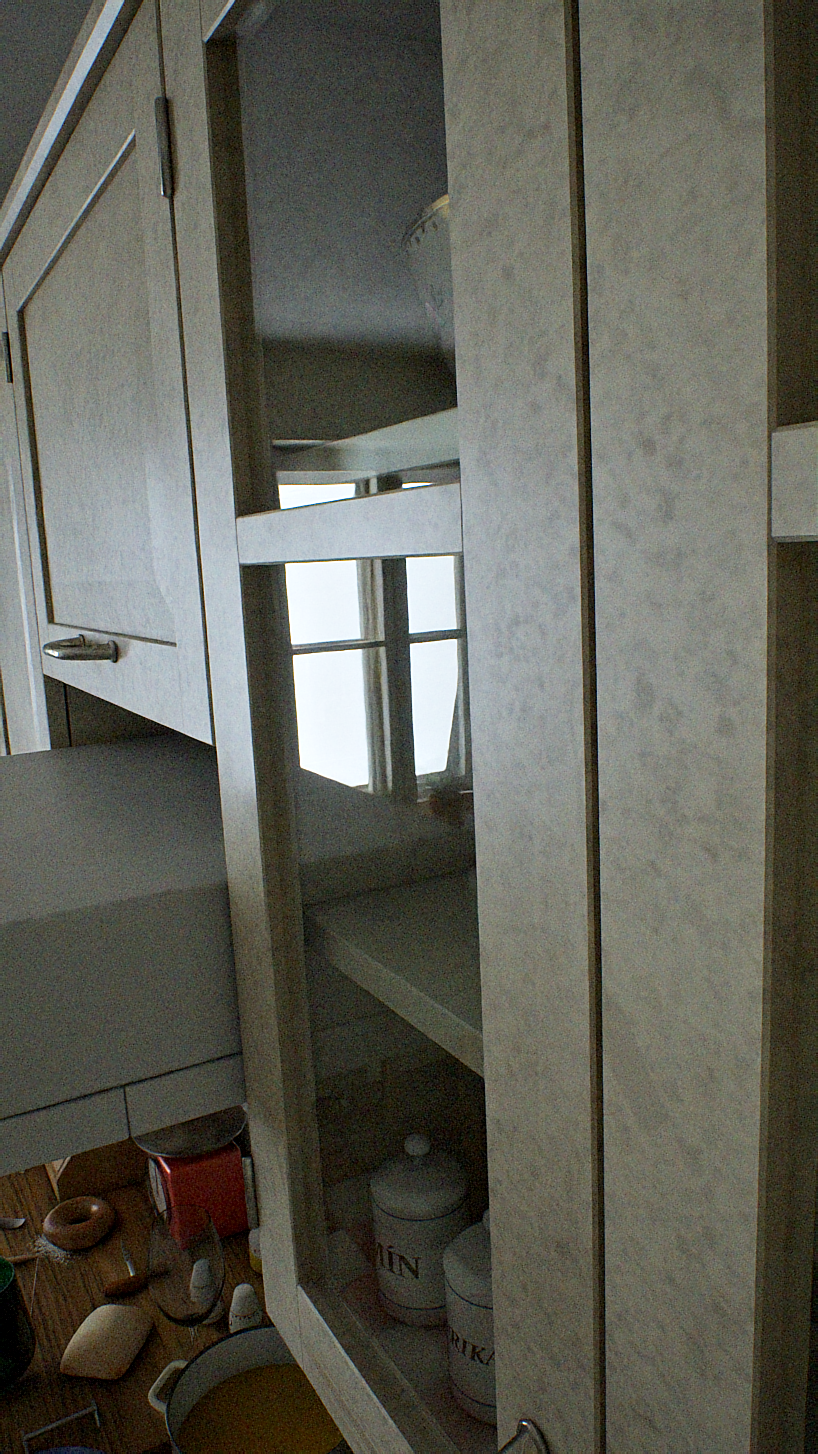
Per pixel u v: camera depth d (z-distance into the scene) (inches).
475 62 10.21
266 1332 44.23
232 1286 53.67
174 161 18.41
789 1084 8.69
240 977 20.99
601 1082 10.74
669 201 8.21
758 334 7.62
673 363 8.41
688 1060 9.33
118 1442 43.96
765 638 7.95
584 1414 11.60
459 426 11.34
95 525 27.53
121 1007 20.41
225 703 19.60
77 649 26.88
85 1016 20.07
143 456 22.66
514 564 10.76
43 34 44.76
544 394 9.95
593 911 10.39
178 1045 21.10
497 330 10.49
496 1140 12.61
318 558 15.06
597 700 9.84
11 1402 46.35
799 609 8.00
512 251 10.10
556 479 9.96
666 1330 10.08
